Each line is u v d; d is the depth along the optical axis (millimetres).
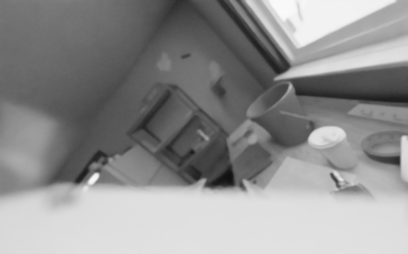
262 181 648
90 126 1951
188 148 2032
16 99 929
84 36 976
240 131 1300
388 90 469
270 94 739
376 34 421
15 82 853
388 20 405
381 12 407
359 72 503
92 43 1062
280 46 851
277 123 585
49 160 1769
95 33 1023
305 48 760
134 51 1515
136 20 1229
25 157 1394
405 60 314
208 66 1639
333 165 452
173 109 1837
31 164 1547
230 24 1045
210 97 1764
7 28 665
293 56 863
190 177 2047
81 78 1222
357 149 435
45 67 925
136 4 1113
